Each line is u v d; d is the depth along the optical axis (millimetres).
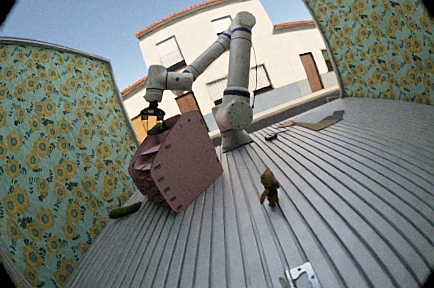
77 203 469
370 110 599
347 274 123
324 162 447
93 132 729
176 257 319
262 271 217
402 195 153
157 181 483
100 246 417
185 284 233
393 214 143
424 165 132
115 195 750
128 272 282
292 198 375
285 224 307
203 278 241
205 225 414
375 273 85
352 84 914
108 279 250
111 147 863
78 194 496
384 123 418
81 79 675
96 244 433
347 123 612
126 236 460
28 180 241
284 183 454
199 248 333
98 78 859
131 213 639
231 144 991
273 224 323
